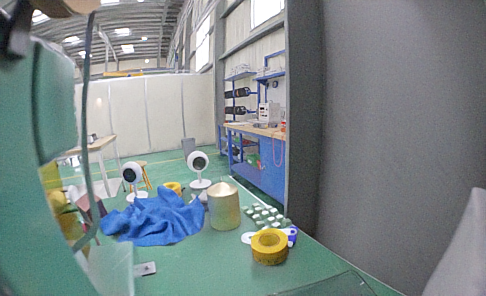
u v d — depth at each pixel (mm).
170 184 514
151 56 17955
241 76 3196
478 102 165
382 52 308
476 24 120
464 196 202
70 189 329
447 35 181
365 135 384
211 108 4973
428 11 193
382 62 314
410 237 300
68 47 8708
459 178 212
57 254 61
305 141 454
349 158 430
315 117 459
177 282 220
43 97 71
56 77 88
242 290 220
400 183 323
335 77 425
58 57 84
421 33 224
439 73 220
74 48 9329
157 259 260
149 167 3201
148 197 482
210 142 5155
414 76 264
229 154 2698
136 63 17244
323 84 454
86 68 124
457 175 216
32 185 54
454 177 221
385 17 275
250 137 3619
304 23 383
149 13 8599
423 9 200
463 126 199
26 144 51
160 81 4047
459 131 207
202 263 268
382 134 348
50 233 62
